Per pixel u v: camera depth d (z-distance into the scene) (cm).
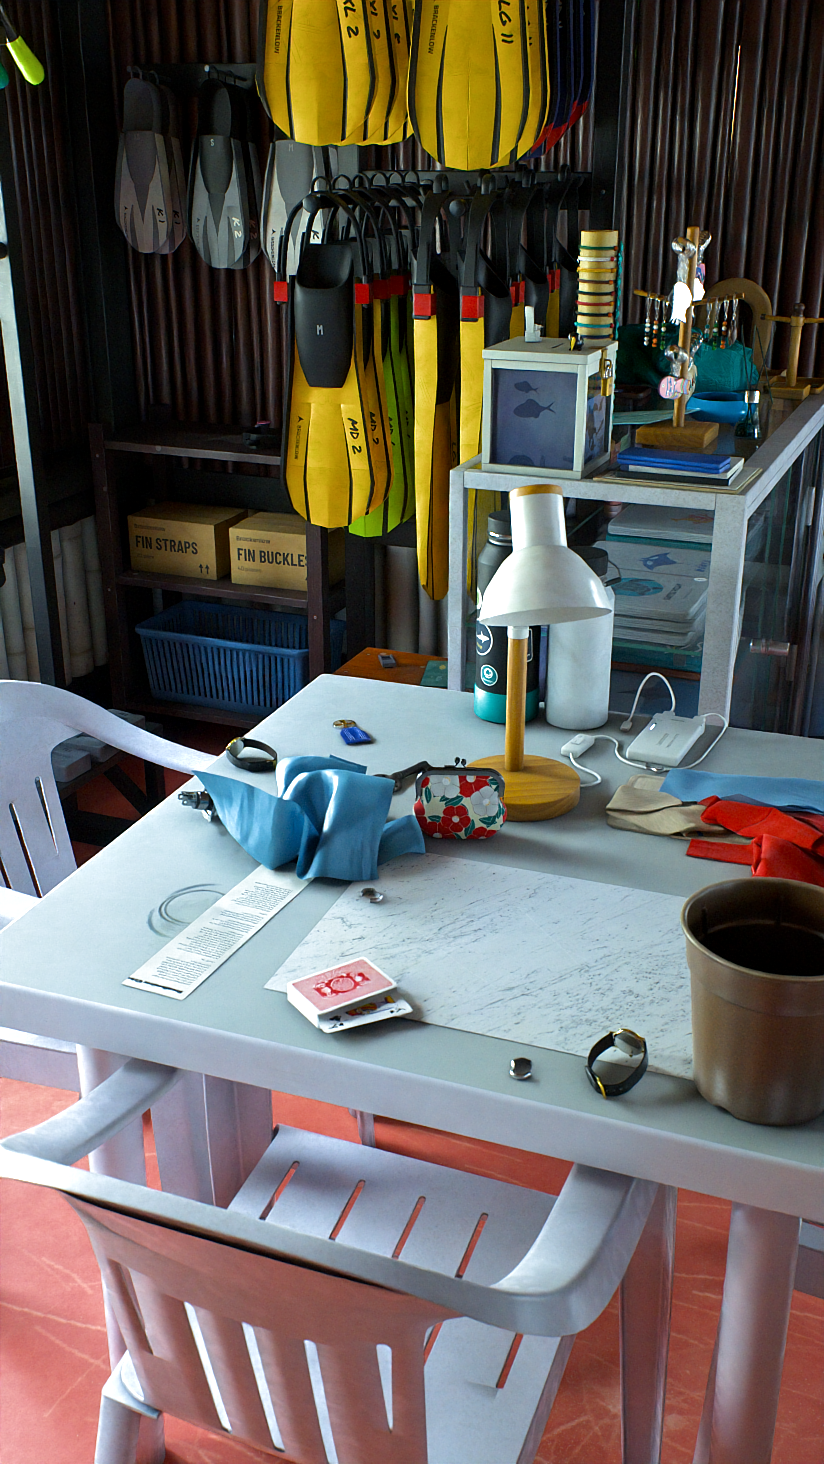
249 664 357.6
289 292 258.4
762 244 305.0
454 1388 133.6
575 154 313.2
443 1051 128.9
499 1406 131.2
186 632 389.0
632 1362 160.2
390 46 246.8
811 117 292.8
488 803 165.8
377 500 278.6
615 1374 186.0
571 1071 126.2
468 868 160.9
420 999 136.5
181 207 338.6
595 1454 174.9
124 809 340.4
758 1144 117.3
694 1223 211.4
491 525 192.4
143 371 373.5
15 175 330.5
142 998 136.8
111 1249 116.6
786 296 306.7
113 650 368.2
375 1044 129.9
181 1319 117.4
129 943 146.1
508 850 165.2
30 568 303.7
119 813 338.4
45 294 346.1
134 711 377.6
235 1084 165.0
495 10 231.6
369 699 209.7
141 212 336.4
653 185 309.1
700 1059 121.6
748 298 309.0
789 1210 116.7
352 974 137.4
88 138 343.9
